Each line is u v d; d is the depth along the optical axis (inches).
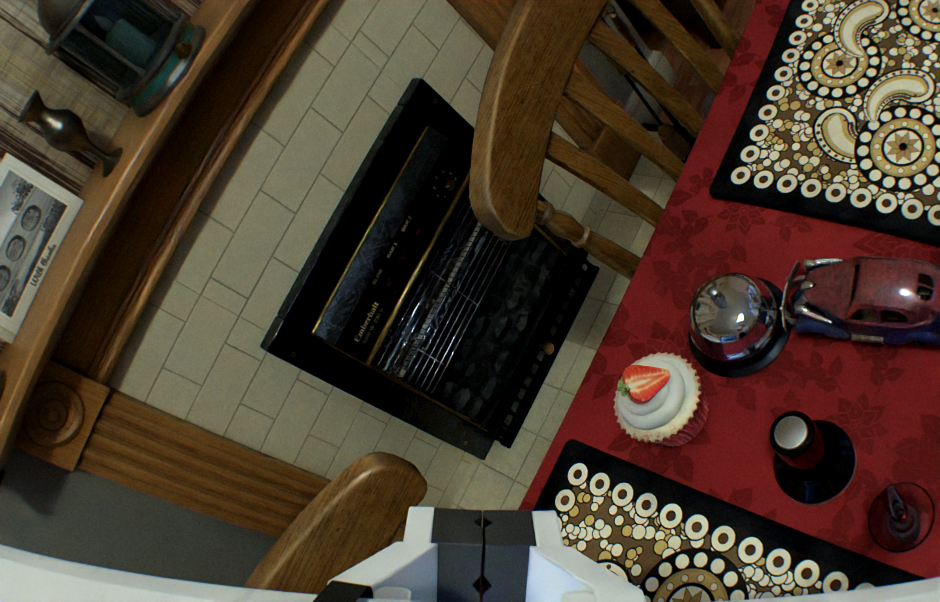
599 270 62.71
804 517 18.48
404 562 4.90
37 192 33.69
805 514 18.50
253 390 46.34
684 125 34.62
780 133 23.89
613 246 31.42
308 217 46.24
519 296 59.64
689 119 34.59
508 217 27.64
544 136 29.65
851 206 21.19
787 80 24.59
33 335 31.71
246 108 40.41
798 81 24.28
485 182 27.29
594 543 21.74
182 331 42.10
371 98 47.21
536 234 60.89
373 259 48.09
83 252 31.90
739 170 24.29
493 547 5.26
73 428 36.70
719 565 19.18
